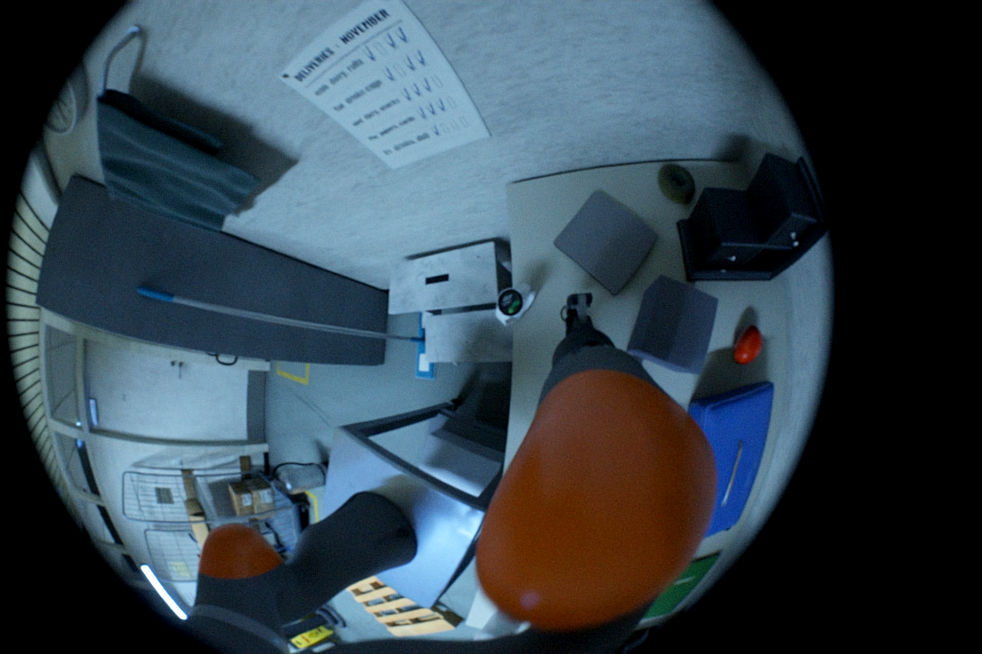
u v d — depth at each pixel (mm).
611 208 351
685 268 263
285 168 488
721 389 184
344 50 233
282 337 983
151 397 1282
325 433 1671
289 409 2000
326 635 898
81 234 266
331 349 1197
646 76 175
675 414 68
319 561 277
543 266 419
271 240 884
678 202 278
